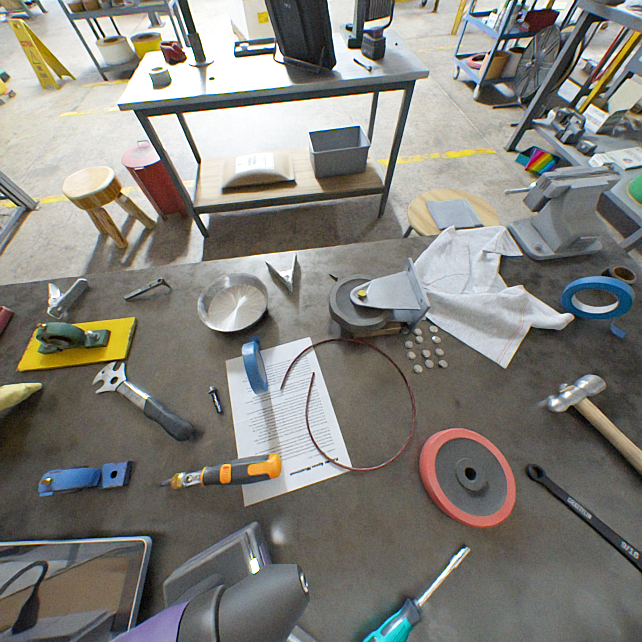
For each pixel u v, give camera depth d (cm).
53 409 47.4
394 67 123.2
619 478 38.4
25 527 38.8
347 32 141.3
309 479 40.1
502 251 59.7
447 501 35.2
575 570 33.7
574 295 51.0
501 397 44.8
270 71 127.9
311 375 48.3
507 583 33.4
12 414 47.3
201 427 44.7
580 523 36.0
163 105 119.7
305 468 40.9
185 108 125.4
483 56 296.4
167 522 38.3
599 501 37.1
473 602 32.7
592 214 55.4
